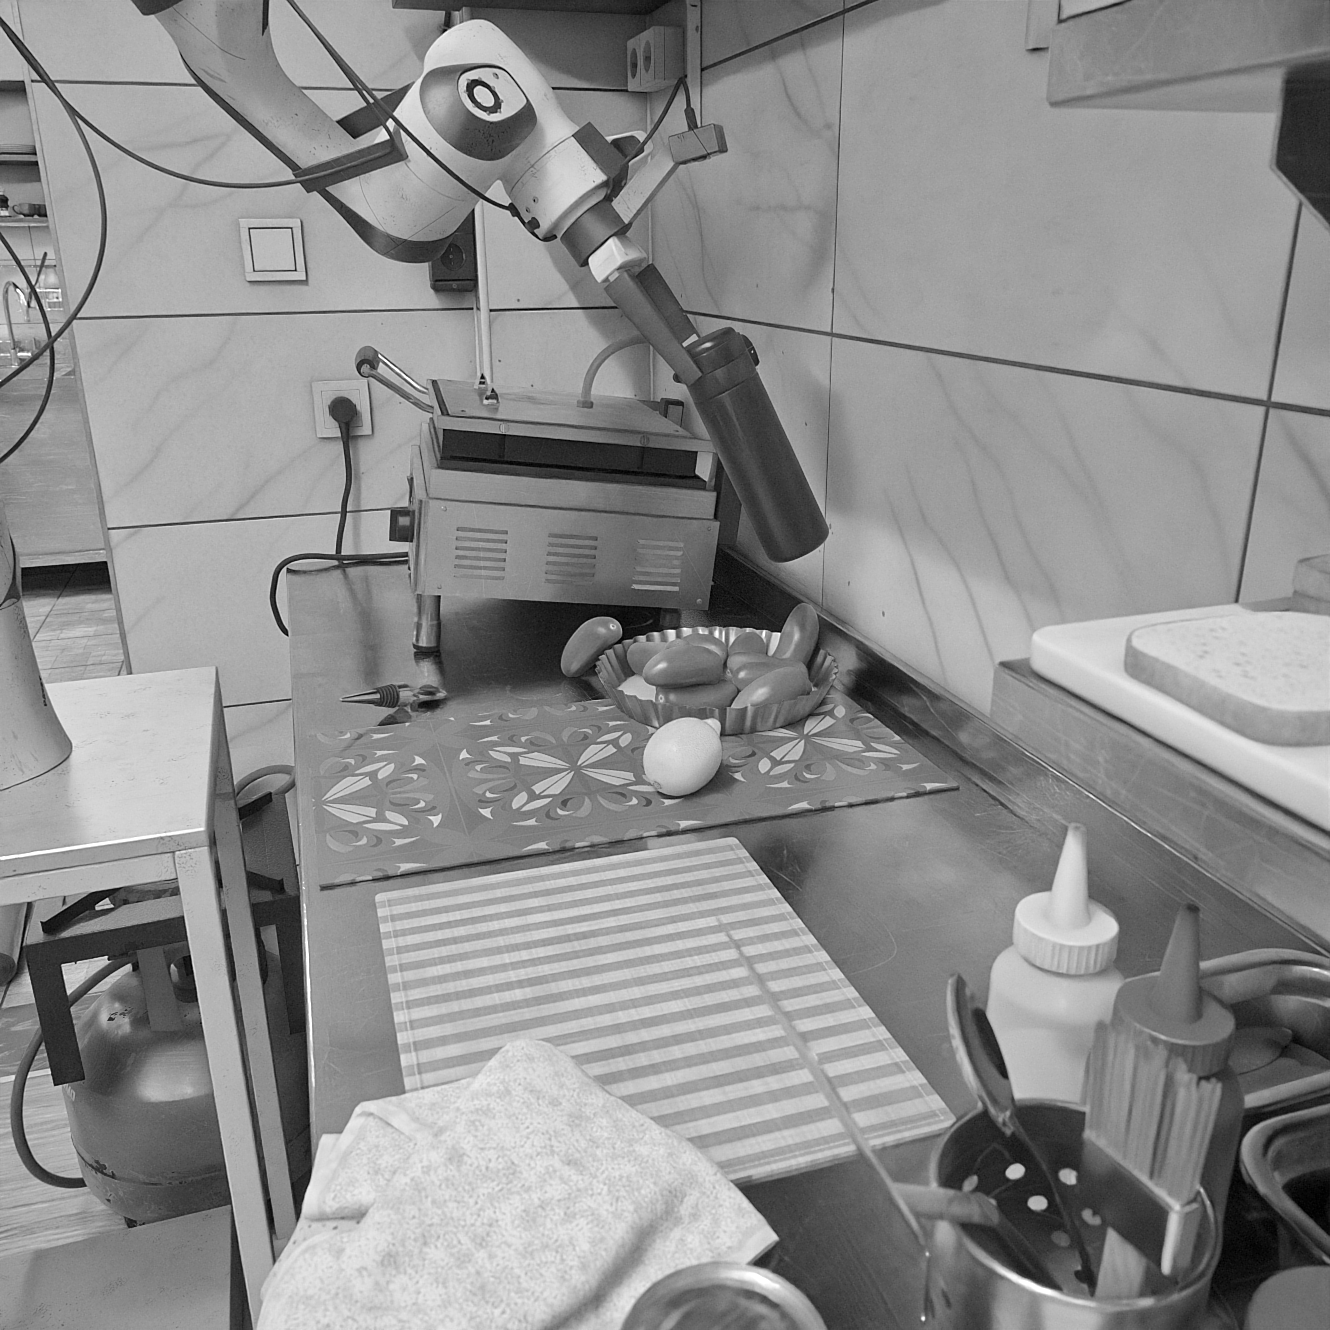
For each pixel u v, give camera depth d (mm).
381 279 1752
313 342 1752
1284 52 344
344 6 1627
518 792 1015
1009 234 917
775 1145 616
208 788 959
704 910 833
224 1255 1312
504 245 1722
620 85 1700
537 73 1031
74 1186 1656
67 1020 1452
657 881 871
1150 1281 463
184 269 1670
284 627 1796
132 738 1056
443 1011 726
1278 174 403
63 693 1164
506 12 1626
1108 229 808
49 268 4766
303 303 1731
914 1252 554
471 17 1613
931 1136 625
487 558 1345
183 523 1780
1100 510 848
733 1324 429
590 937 802
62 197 1599
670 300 1113
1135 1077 384
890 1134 623
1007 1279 391
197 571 1806
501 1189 541
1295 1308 400
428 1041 699
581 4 1596
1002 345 942
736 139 1421
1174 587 784
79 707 1128
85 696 1156
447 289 1746
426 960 778
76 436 4489
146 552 1775
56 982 1432
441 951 788
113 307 1659
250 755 1922
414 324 1786
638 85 1625
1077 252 842
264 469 1788
